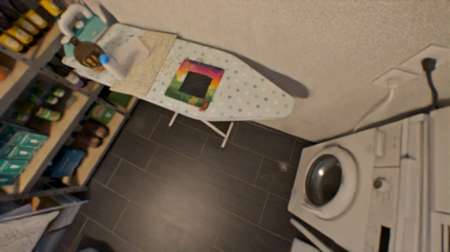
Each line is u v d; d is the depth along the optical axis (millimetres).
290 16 470
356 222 589
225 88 604
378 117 717
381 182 531
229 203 1250
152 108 1600
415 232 404
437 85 474
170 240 1191
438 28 355
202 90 602
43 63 800
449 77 439
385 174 546
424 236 392
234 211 1227
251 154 1369
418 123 501
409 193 437
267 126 1384
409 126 525
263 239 1150
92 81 1148
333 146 875
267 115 553
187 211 1252
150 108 1602
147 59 682
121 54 695
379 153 586
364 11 385
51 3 788
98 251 1198
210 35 672
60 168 1180
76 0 816
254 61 712
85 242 1226
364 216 567
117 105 1539
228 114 566
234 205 1242
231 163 1355
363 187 618
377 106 658
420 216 422
